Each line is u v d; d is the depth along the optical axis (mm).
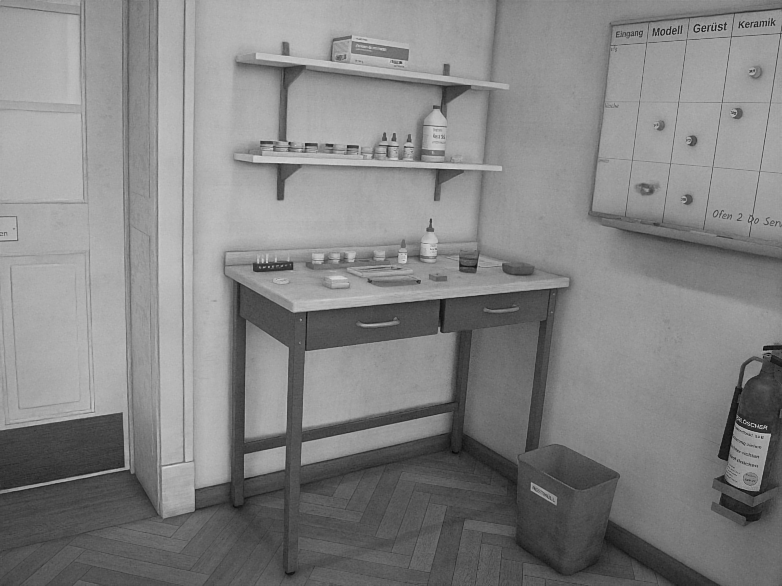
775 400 1756
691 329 2052
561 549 2130
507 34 2615
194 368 2294
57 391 2413
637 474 2248
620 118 2197
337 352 2593
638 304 2205
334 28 2308
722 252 1952
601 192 2281
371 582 2056
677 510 2128
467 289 2159
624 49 2164
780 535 1855
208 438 2376
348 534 2301
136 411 2482
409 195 2620
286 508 2021
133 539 2185
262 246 2335
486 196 2779
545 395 2577
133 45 2194
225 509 2401
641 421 2223
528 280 2322
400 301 2026
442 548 2254
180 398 2271
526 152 2576
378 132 2488
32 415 2391
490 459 2836
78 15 2210
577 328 2426
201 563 2090
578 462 2301
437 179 2666
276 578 2045
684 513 2108
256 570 2076
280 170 2304
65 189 2303
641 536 2248
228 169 2213
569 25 2360
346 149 2431
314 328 1925
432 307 2141
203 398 2334
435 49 2545
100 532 2208
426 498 2566
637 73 2131
